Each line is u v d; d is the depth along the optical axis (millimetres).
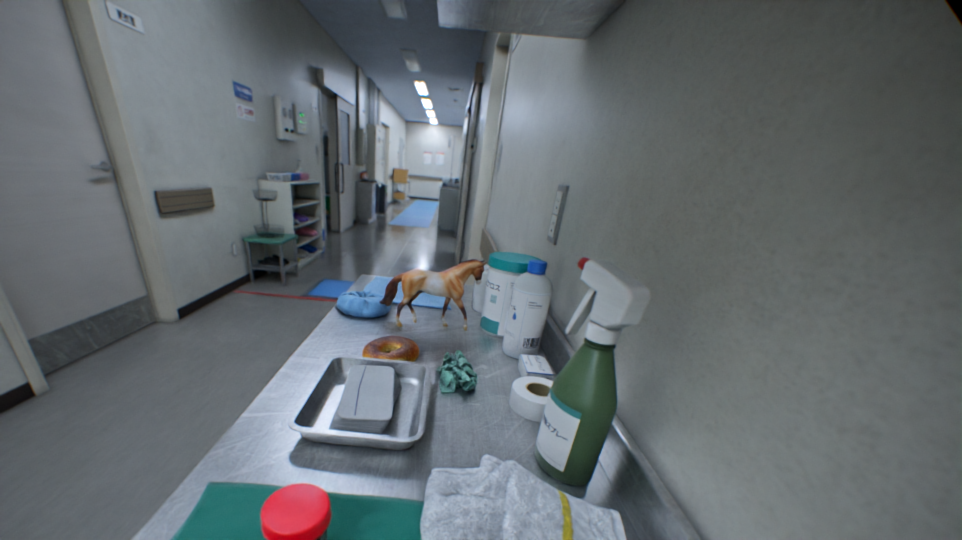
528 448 509
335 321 848
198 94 2882
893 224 220
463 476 445
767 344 288
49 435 1675
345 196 6938
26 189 1909
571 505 398
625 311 360
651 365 435
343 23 5032
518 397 572
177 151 2713
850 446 228
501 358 751
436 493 383
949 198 198
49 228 2026
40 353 2036
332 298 3617
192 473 420
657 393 418
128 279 2537
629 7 600
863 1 250
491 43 3549
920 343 202
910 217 213
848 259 240
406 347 690
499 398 617
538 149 1127
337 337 773
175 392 2036
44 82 1956
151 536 350
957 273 192
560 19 695
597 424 410
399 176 12591
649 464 407
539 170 1087
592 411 405
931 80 210
